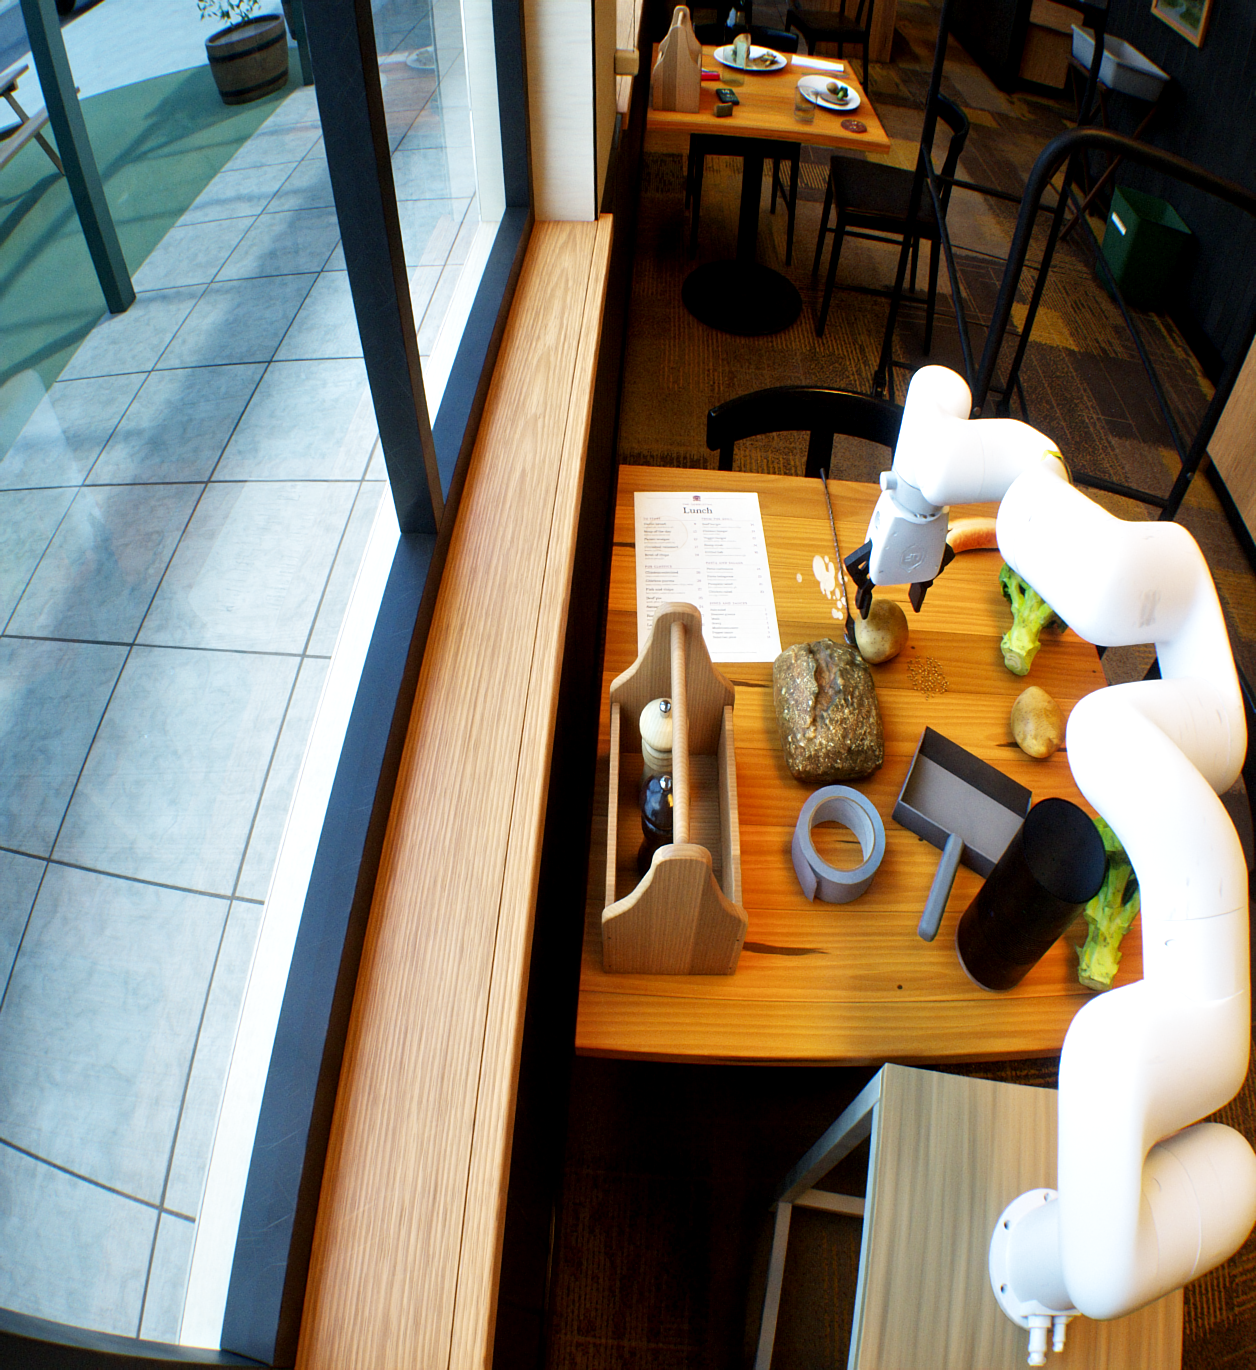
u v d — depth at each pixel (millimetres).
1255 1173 408
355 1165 598
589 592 1672
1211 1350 1084
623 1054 826
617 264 2178
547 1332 1144
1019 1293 617
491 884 742
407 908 727
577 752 1529
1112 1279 398
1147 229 2949
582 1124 1447
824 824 960
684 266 3184
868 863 881
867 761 958
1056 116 4813
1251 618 2151
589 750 1767
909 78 4932
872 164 2770
